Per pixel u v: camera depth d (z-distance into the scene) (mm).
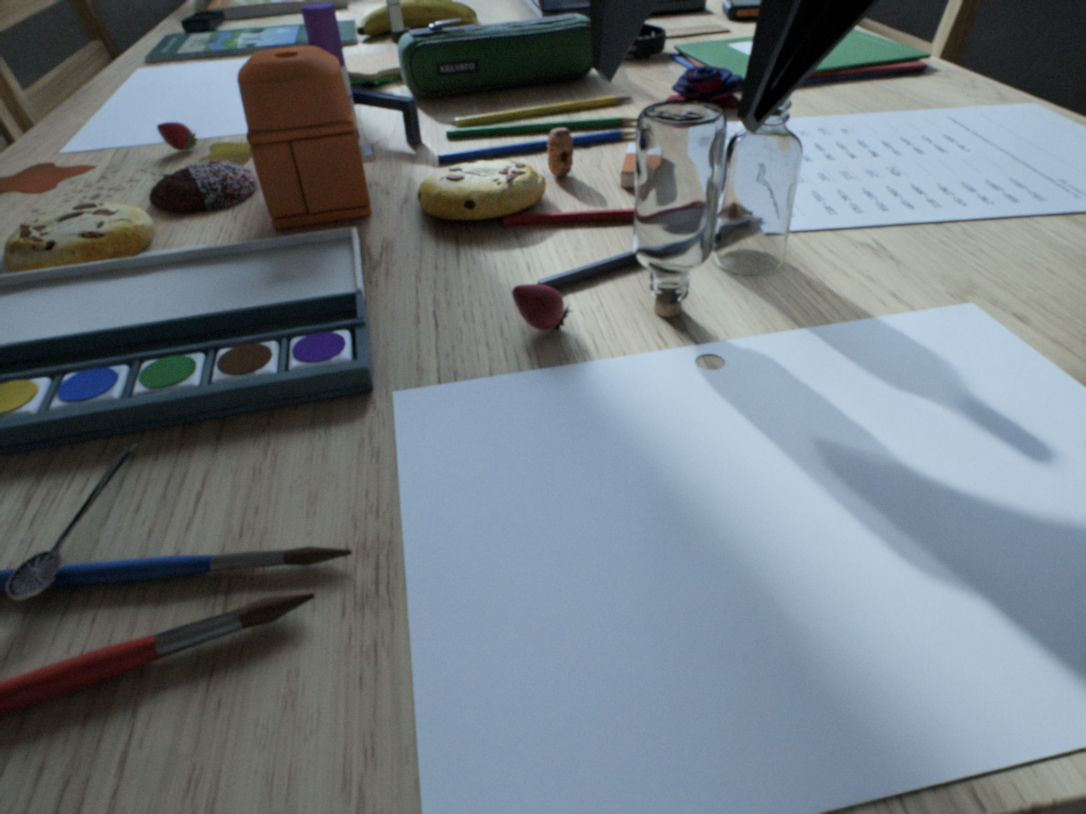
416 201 509
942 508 265
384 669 224
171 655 231
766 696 211
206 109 708
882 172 512
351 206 483
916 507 266
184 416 321
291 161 456
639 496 276
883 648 221
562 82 733
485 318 383
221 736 209
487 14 1023
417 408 324
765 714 207
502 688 216
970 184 490
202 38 943
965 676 213
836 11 298
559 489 281
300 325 377
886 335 354
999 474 277
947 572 243
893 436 296
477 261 434
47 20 1381
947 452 288
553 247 444
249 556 252
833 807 187
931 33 1680
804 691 212
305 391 327
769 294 390
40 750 208
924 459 285
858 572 244
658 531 262
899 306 375
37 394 324
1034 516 260
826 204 474
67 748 208
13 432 305
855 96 656
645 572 248
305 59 438
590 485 282
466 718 209
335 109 448
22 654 233
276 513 278
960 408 308
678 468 287
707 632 228
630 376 336
